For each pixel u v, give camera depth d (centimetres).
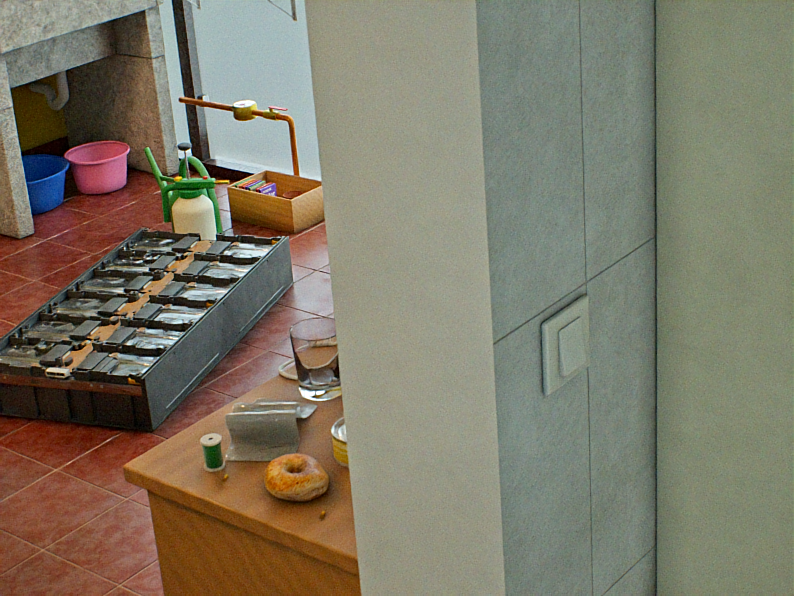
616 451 168.5
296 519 200.3
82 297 434.2
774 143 152.1
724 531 174.1
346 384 158.9
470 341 145.4
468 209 139.5
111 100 574.4
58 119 599.2
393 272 148.6
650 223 164.0
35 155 562.2
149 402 382.7
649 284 166.6
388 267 148.7
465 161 137.7
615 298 161.1
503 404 147.4
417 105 138.8
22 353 402.3
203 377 411.0
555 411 155.8
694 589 180.1
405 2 135.3
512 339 146.3
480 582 157.0
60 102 572.1
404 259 147.0
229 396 401.3
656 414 174.6
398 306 149.8
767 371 162.5
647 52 155.9
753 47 149.7
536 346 150.2
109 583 324.4
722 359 165.6
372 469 161.2
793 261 155.6
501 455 149.1
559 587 164.3
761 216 156.1
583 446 162.1
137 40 552.5
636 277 163.9
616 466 169.2
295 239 501.6
